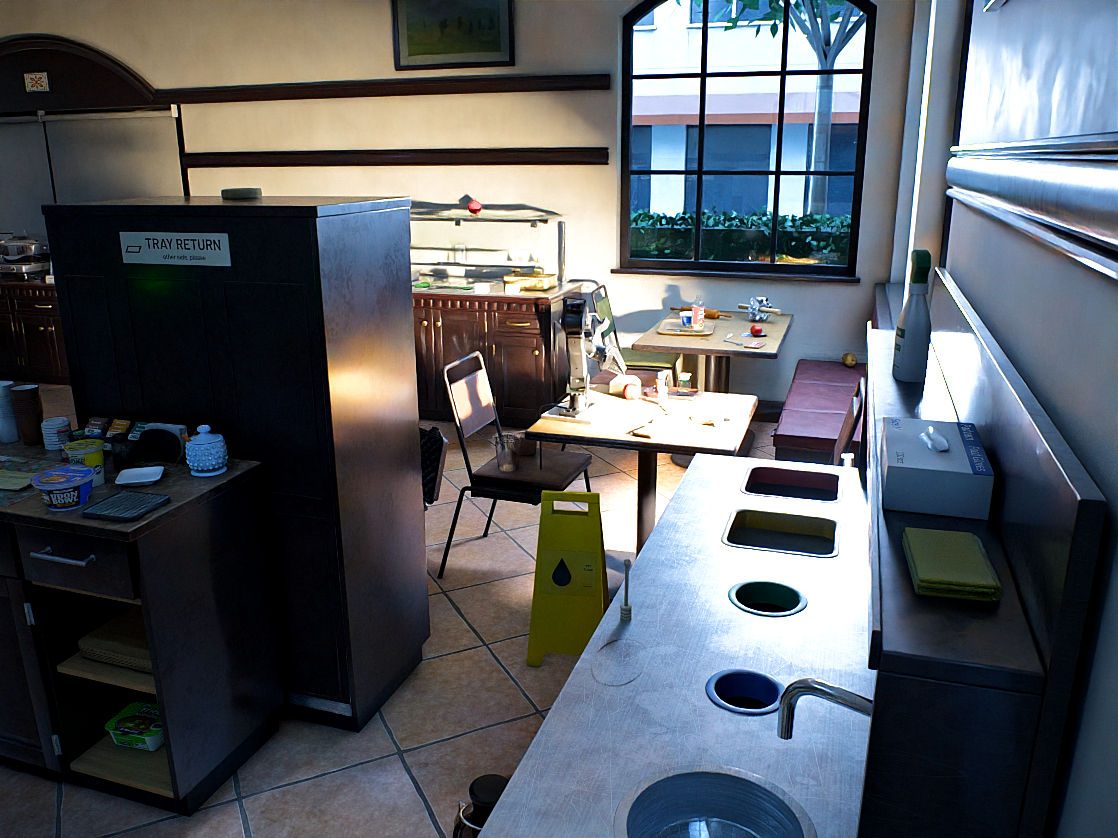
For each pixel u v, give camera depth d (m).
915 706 0.742
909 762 0.757
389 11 5.836
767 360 5.694
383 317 2.595
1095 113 0.828
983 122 1.631
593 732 1.201
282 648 2.661
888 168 5.164
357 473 2.530
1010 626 0.773
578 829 1.026
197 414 2.517
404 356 2.739
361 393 2.514
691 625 1.474
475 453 5.214
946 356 1.635
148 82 6.555
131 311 2.491
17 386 2.603
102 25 6.545
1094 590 0.707
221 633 2.373
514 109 5.758
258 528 2.491
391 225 2.592
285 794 2.421
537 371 5.489
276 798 2.405
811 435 4.066
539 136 5.756
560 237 5.898
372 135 6.115
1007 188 1.149
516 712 2.783
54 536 2.114
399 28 5.834
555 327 5.446
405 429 2.787
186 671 2.251
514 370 5.538
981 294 1.484
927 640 0.753
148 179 6.769
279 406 2.419
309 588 2.563
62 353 6.698
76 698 2.379
